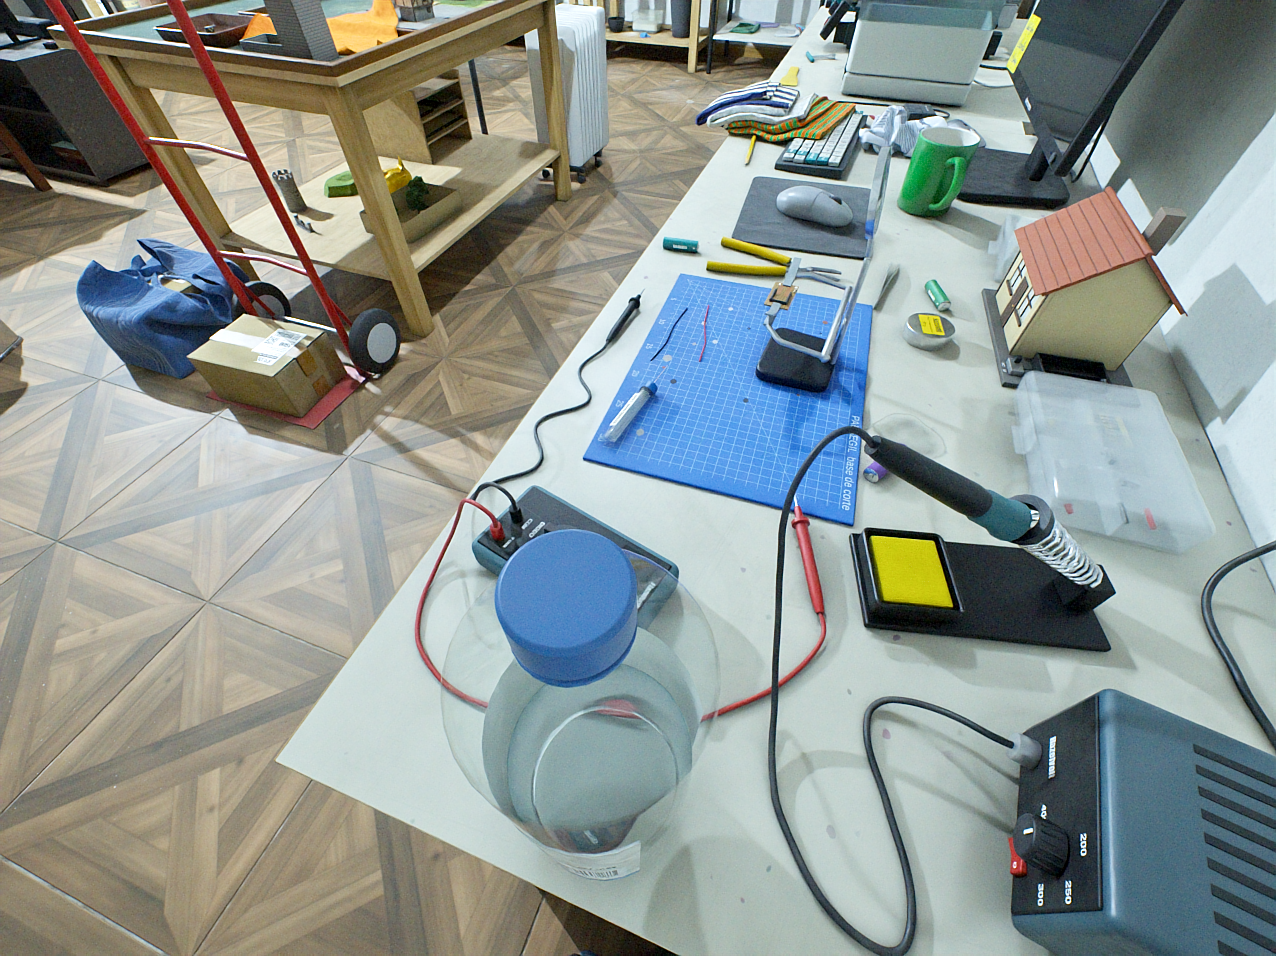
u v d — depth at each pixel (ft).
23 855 3.062
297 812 3.187
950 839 1.012
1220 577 1.310
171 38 4.659
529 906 2.909
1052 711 1.159
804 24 13.134
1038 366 1.831
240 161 9.451
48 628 3.923
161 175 4.576
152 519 4.541
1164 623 1.289
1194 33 2.429
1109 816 0.795
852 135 3.190
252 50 4.448
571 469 1.597
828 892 0.960
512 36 6.329
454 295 6.754
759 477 1.564
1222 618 1.298
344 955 2.785
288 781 3.291
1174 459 1.626
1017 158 3.005
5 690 3.642
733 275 2.303
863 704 1.167
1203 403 1.753
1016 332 1.908
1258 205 1.766
